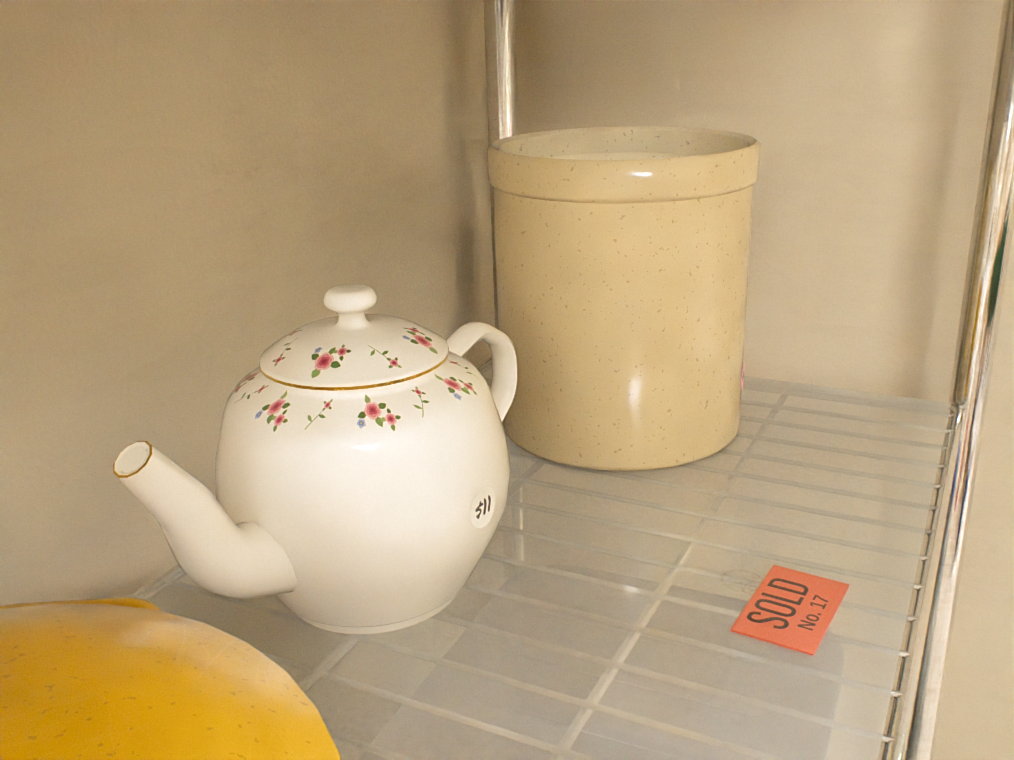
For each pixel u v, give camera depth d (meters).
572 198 0.553
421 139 0.769
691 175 0.546
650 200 0.546
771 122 0.775
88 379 0.512
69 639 0.280
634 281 0.564
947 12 0.697
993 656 0.836
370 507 0.409
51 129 0.473
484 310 0.904
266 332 0.634
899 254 0.764
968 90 0.707
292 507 0.411
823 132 0.760
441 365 0.449
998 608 0.820
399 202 0.753
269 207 0.621
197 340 0.579
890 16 0.714
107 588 0.543
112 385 0.527
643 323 0.573
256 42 0.591
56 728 0.240
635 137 0.690
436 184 0.798
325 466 0.406
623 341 0.577
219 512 0.392
